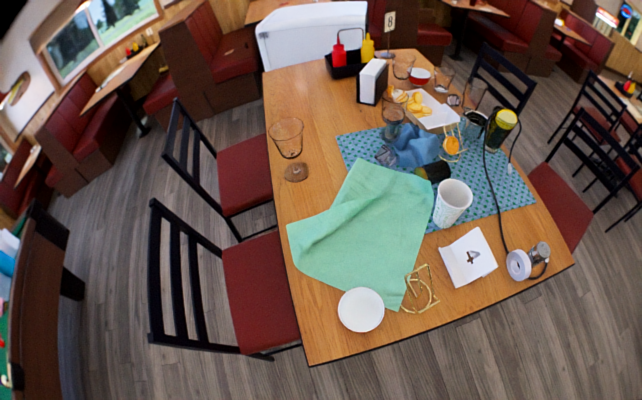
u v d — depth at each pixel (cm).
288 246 61.9
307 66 97.7
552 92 230.3
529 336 122.7
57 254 88.0
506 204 66.8
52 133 102.5
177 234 66.0
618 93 121.3
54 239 86.1
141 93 214.1
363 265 59.9
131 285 132.9
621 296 128.7
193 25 126.7
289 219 64.9
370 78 74.2
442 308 55.9
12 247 52.7
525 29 190.1
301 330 54.0
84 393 95.5
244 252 91.8
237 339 79.2
